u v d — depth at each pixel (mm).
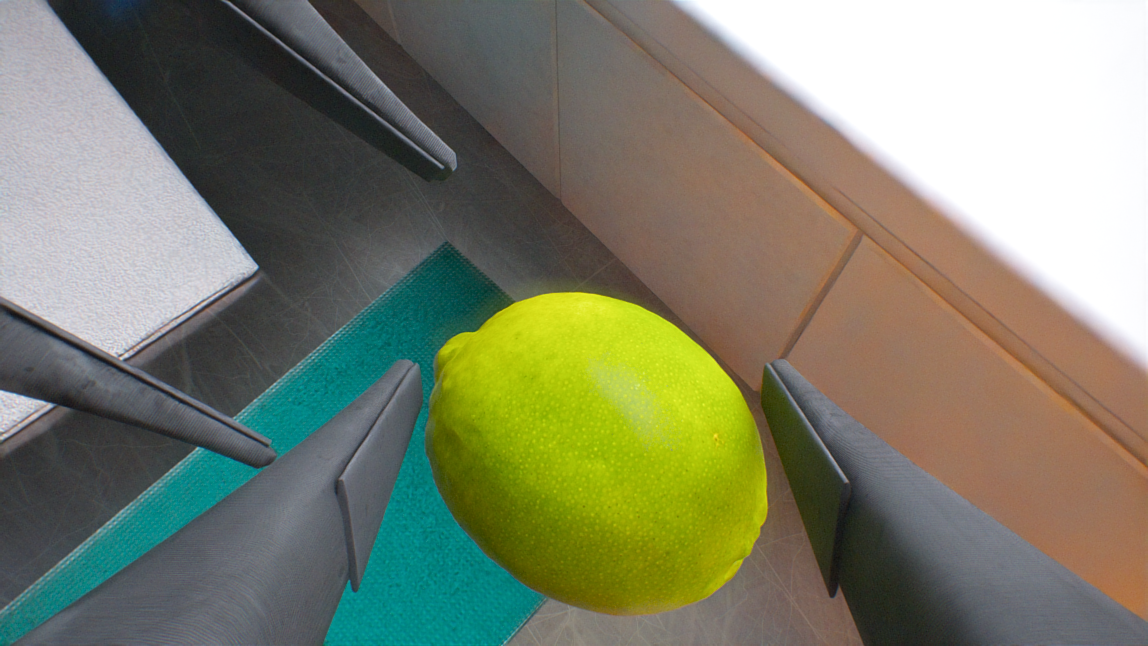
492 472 131
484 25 497
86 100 617
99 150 595
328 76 135
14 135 600
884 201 263
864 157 258
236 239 565
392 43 648
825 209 342
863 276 349
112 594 78
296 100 624
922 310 332
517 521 131
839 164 269
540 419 129
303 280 555
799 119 271
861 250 339
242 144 606
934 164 251
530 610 459
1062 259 236
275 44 131
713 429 133
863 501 99
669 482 127
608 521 126
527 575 136
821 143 270
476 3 486
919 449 401
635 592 132
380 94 138
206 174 595
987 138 255
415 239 568
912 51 271
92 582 467
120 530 479
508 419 130
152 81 634
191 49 648
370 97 138
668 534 127
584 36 410
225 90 629
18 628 457
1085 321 230
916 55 270
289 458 108
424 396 514
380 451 121
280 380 519
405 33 619
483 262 559
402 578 466
